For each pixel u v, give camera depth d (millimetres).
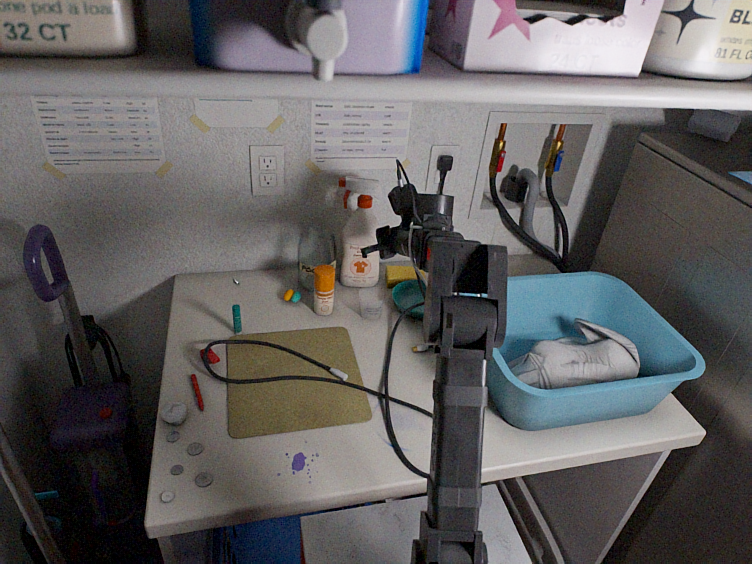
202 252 1207
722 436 979
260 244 1231
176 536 880
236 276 1233
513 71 452
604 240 1270
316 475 815
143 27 400
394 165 1197
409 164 1205
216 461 820
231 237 1203
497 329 579
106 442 1163
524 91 434
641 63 478
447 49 467
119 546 1418
